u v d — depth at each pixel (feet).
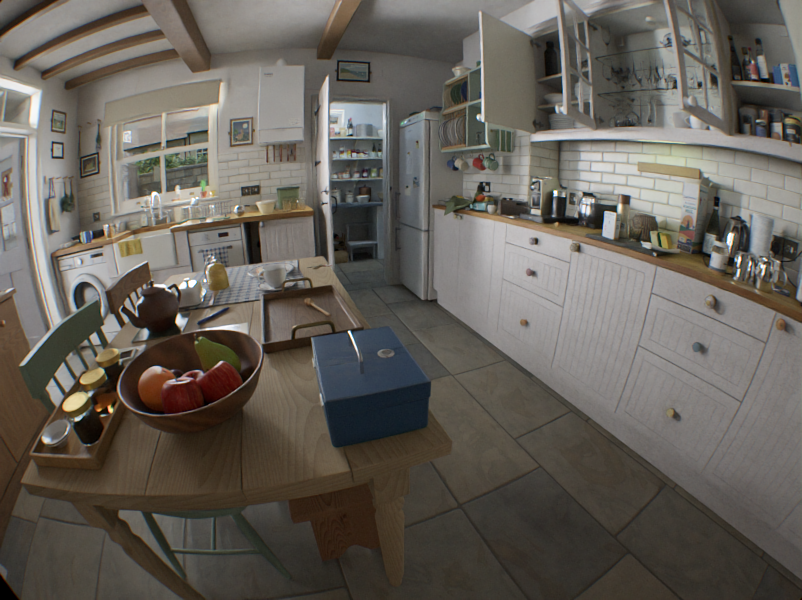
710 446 2.534
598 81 4.461
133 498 0.908
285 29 6.425
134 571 1.726
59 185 5.139
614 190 5.564
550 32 4.931
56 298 5.129
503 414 5.148
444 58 9.412
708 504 2.429
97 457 0.956
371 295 10.663
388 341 1.882
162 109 6.672
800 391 1.434
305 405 1.743
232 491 1.108
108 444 1.106
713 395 2.602
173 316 2.509
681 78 2.203
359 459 1.381
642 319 3.670
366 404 1.415
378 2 5.570
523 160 6.674
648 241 4.157
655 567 1.987
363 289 11.222
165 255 6.632
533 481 3.726
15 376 2.406
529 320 5.976
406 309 9.560
